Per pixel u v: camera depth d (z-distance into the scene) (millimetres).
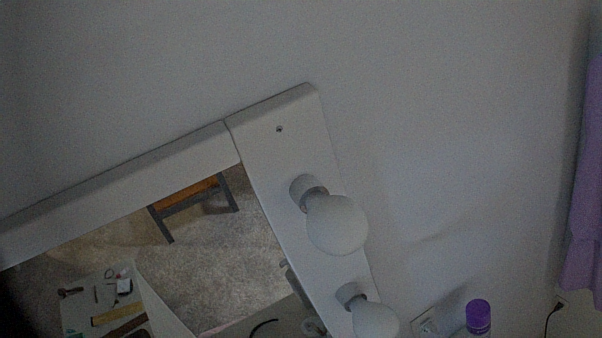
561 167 1057
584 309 1289
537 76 850
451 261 848
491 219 899
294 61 496
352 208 443
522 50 790
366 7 544
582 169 1011
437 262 814
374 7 552
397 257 725
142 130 387
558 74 905
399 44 595
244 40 447
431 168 713
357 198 621
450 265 850
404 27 593
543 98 890
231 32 435
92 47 332
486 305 828
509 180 897
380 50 577
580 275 1168
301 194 479
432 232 770
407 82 624
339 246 421
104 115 353
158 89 392
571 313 1356
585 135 978
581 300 1287
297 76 504
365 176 620
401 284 758
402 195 685
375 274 699
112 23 342
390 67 596
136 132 382
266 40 465
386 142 629
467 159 773
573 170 1118
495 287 1039
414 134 663
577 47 931
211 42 422
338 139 570
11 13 260
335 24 520
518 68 797
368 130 600
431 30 627
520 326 1311
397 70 606
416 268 773
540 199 1033
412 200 705
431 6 615
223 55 435
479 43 705
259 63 467
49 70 301
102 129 354
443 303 888
